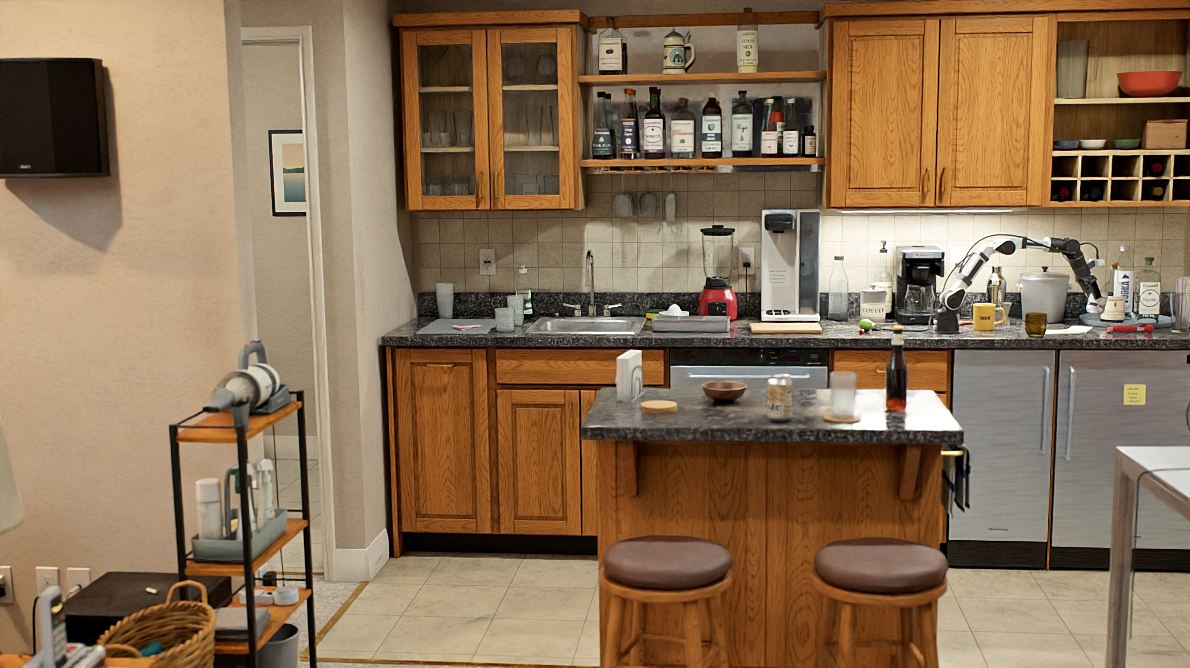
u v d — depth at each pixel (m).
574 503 5.138
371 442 5.049
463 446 5.154
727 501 3.663
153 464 3.816
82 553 3.885
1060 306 5.202
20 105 3.538
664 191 5.509
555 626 4.496
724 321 5.071
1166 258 5.328
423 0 5.506
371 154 5.035
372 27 5.043
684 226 5.523
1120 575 3.337
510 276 5.638
